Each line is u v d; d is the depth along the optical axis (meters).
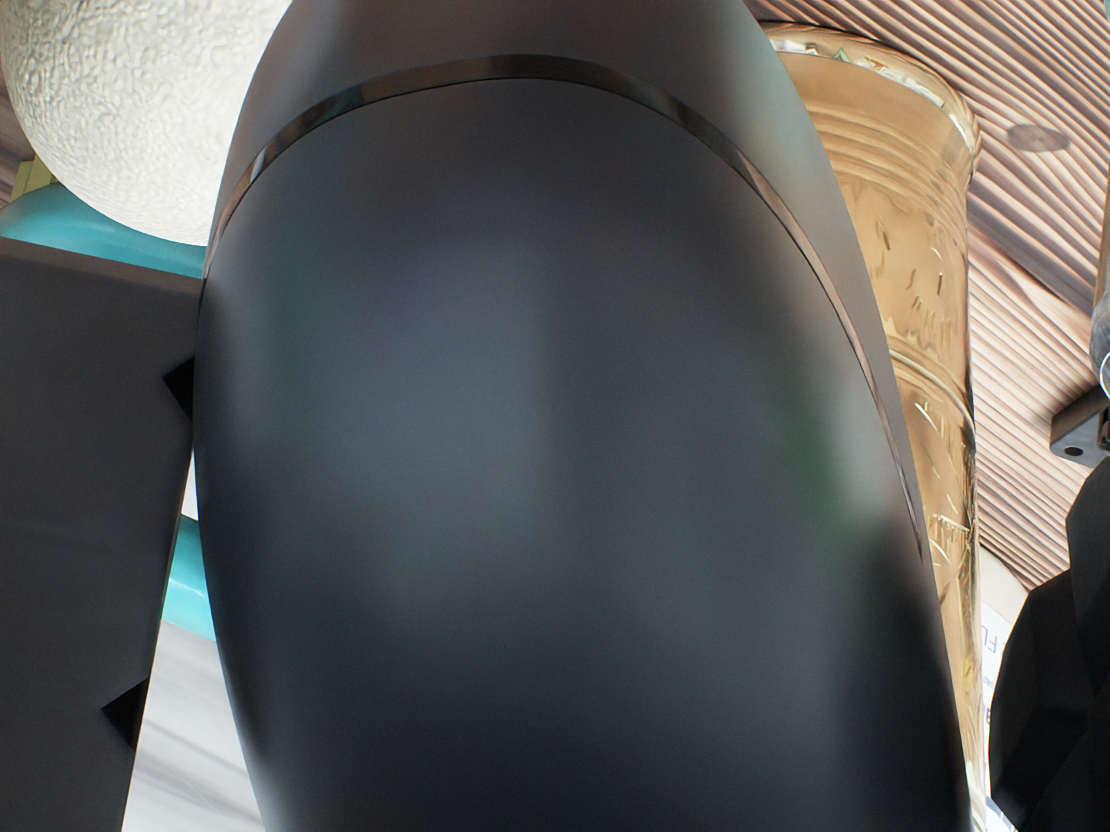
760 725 0.090
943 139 0.439
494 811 0.089
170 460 0.100
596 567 0.087
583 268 0.088
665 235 0.090
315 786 0.091
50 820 0.107
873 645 0.095
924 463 0.405
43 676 0.101
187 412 0.106
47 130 0.383
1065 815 0.111
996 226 0.478
